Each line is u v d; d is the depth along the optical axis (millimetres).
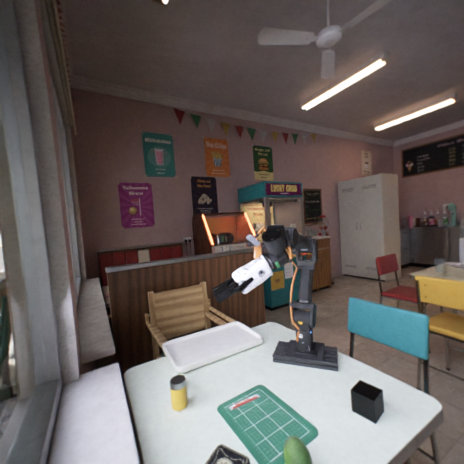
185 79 3037
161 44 2445
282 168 4538
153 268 1490
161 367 964
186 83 3122
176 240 3540
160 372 931
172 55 2606
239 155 4062
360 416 667
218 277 1716
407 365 2081
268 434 625
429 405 695
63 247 798
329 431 627
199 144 3701
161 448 612
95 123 3004
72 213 2523
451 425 1503
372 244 4773
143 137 3288
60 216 793
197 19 2188
